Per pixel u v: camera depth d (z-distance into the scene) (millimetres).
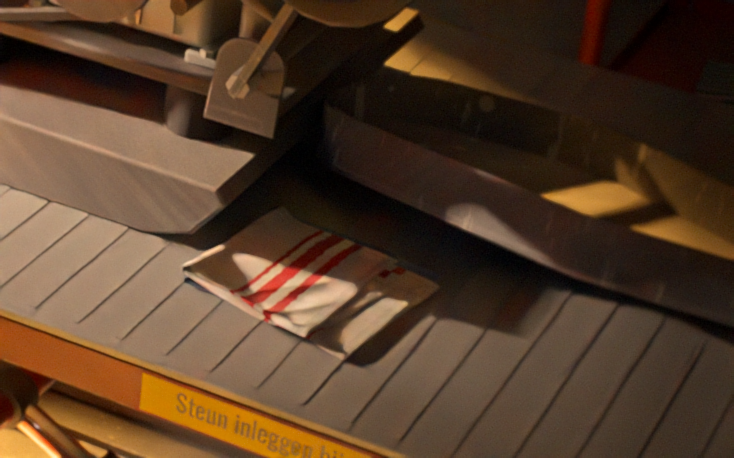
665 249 1677
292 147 1981
